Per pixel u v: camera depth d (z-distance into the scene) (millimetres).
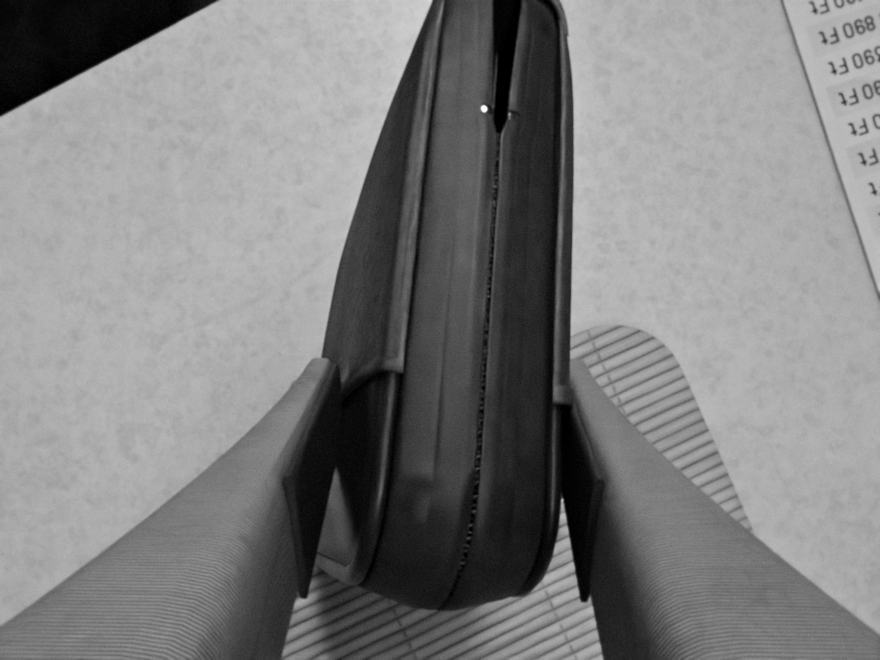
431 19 101
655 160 245
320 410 91
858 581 249
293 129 238
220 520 65
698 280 246
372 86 239
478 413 84
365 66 239
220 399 237
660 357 242
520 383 87
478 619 239
